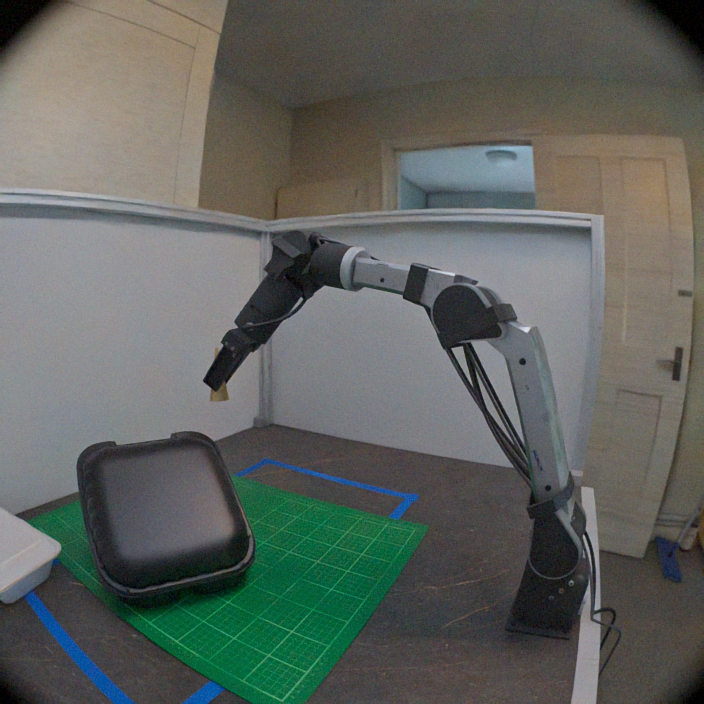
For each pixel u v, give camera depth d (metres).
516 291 0.894
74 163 0.718
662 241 1.428
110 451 0.495
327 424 1.180
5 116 0.521
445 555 0.608
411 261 1.002
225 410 1.121
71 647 0.327
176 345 0.946
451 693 0.334
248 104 2.115
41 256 0.602
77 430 0.716
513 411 0.935
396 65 1.851
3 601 0.347
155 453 0.523
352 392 1.129
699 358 1.556
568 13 1.091
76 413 0.712
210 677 0.341
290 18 1.393
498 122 1.887
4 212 0.510
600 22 1.072
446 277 0.445
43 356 0.635
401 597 0.509
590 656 0.351
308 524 0.696
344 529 0.684
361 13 1.363
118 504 0.447
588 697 0.289
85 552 0.521
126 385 0.825
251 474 0.898
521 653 0.381
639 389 1.584
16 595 0.365
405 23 1.426
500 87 1.834
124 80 0.762
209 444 0.581
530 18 1.212
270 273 0.557
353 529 0.685
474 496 0.811
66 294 0.667
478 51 1.597
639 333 1.569
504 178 3.850
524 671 0.351
